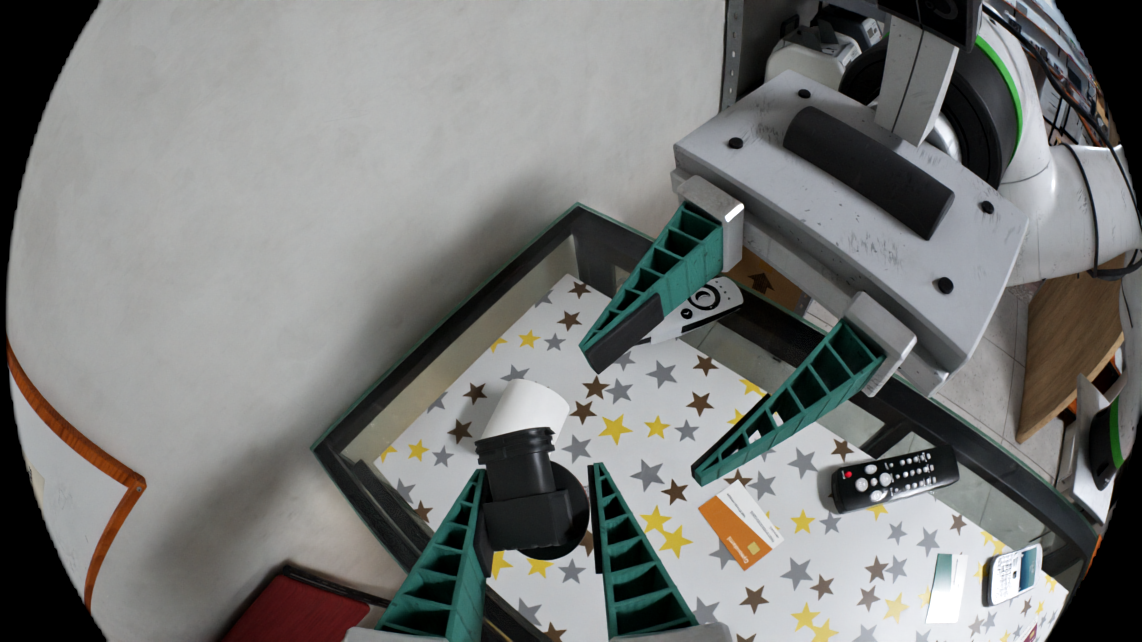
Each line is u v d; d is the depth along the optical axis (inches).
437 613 3.57
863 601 13.48
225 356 15.45
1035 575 10.29
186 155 10.69
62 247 7.19
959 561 13.09
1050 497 13.13
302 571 22.64
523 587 15.93
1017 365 53.70
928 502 15.25
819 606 13.83
